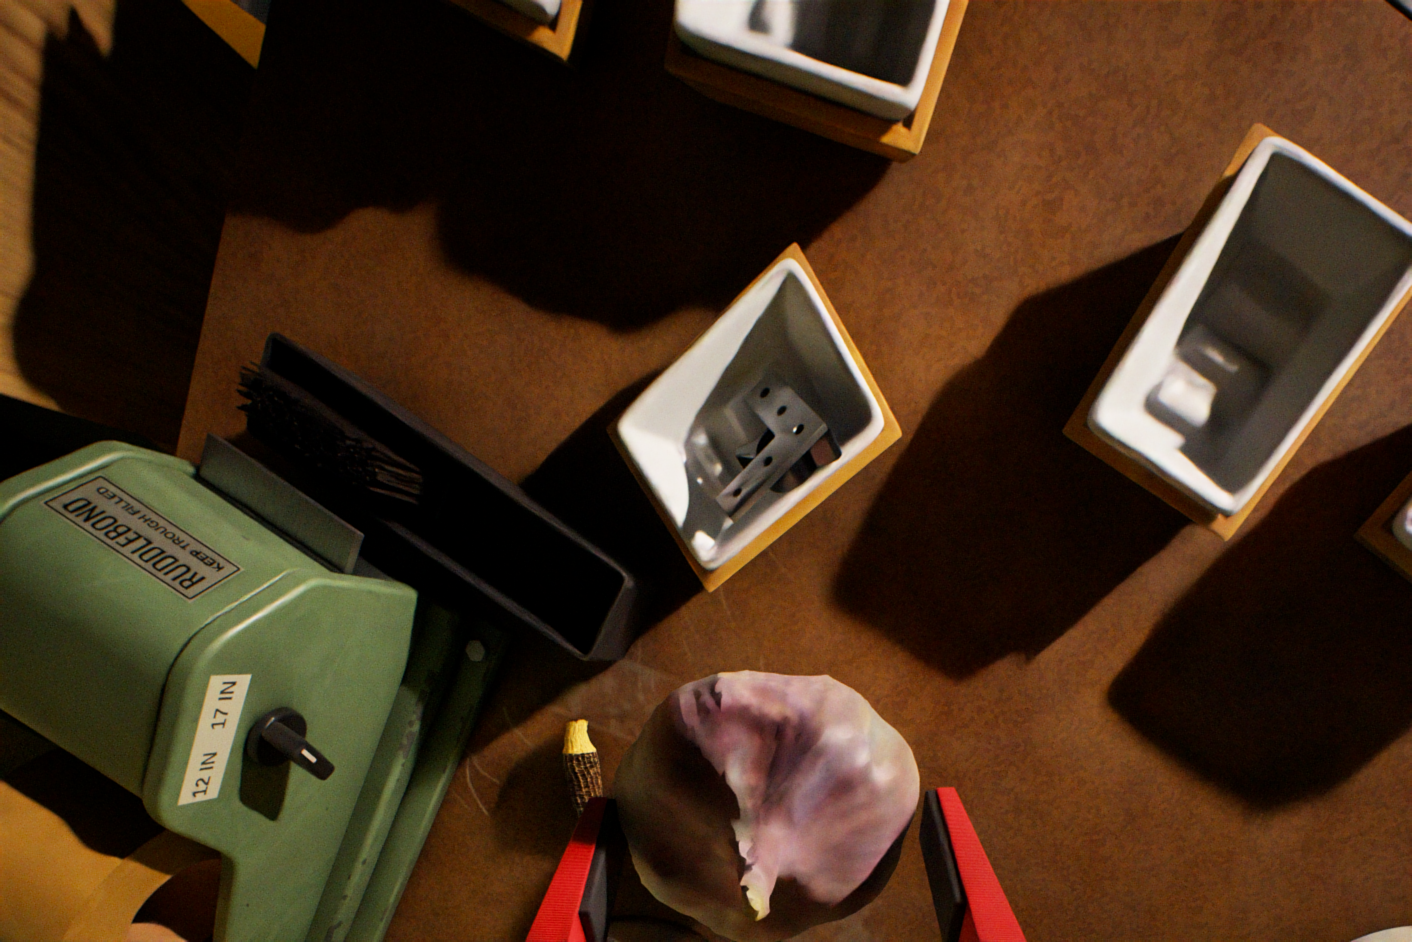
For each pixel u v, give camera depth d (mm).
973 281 368
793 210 370
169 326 564
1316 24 317
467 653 462
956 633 426
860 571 423
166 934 465
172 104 489
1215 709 416
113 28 445
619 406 414
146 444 853
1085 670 421
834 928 504
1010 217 356
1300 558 385
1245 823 435
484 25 365
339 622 378
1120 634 411
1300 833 432
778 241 375
